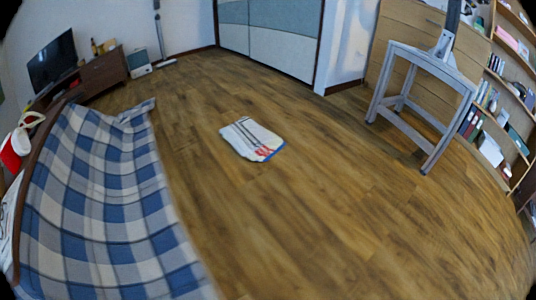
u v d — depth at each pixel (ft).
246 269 1.405
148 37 4.787
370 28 3.159
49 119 0.944
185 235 1.536
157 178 1.926
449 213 1.661
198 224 1.683
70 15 1.888
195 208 1.809
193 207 1.815
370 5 2.668
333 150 2.488
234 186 2.035
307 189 2.030
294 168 2.244
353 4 2.435
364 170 2.237
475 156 2.502
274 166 2.260
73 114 1.419
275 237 1.634
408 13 2.242
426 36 2.213
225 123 2.865
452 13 1.047
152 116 3.058
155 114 3.104
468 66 1.700
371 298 1.148
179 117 3.001
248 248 1.547
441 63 1.506
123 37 4.112
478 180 2.022
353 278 1.316
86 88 3.347
